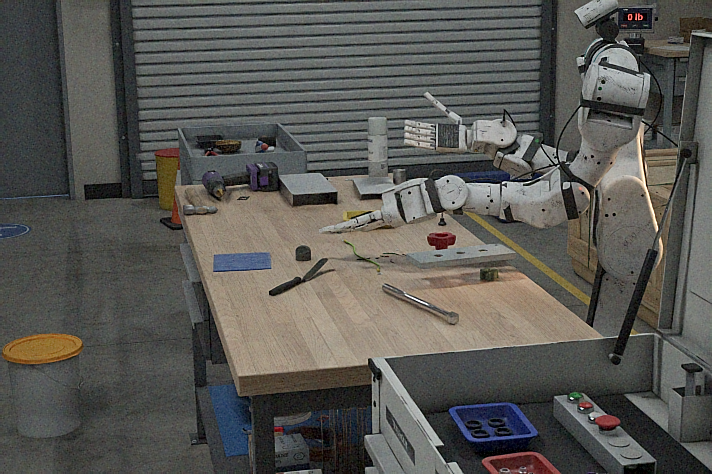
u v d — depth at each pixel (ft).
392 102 26.740
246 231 11.052
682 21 27.121
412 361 6.908
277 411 7.735
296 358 7.762
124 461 13.114
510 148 10.716
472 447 6.445
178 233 22.960
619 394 7.218
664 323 7.213
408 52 26.554
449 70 26.843
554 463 6.309
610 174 9.725
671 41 26.825
